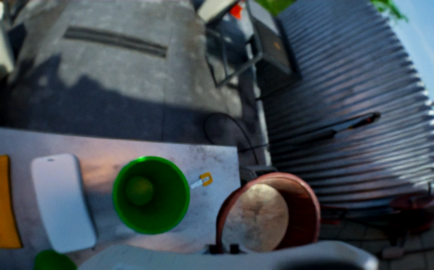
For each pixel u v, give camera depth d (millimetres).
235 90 1786
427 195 447
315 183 1328
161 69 1278
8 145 104
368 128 993
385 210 796
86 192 181
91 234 147
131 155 239
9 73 432
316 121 1383
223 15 1657
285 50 1482
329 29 1228
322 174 1286
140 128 1071
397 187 757
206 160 325
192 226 270
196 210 283
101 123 904
